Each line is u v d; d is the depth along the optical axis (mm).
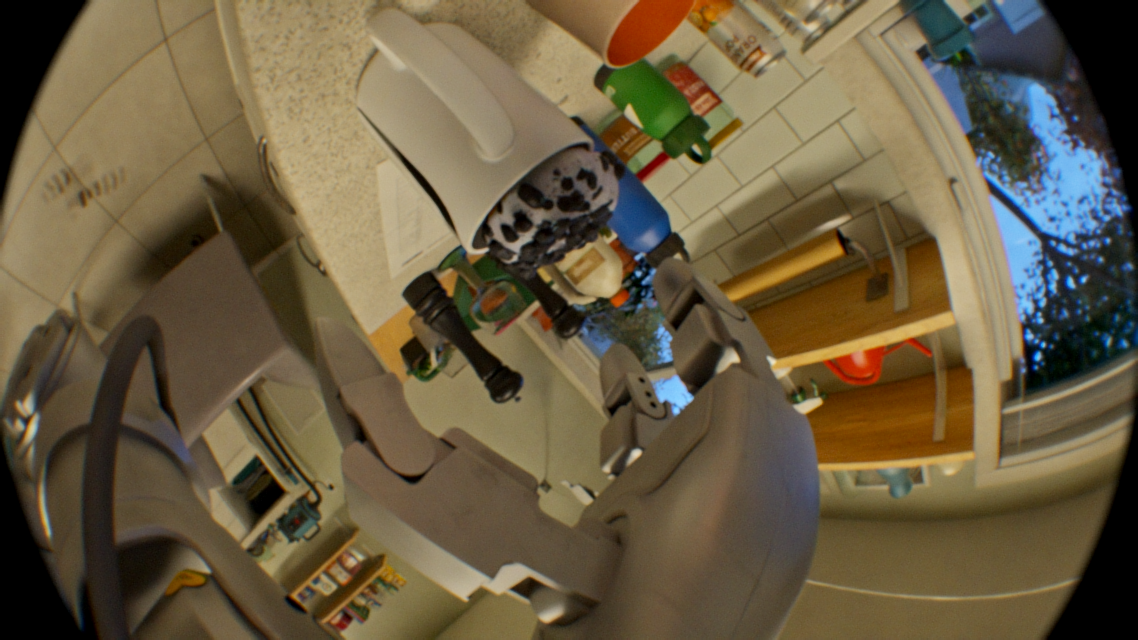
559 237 189
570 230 188
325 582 1692
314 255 1431
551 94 323
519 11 177
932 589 414
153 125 354
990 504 382
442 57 90
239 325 624
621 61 185
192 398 505
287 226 1251
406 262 429
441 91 94
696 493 57
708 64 471
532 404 1685
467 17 155
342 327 81
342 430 66
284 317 1309
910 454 408
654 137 361
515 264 180
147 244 565
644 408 151
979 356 351
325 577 1708
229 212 875
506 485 66
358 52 125
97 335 444
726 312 121
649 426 143
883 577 614
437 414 1499
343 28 104
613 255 606
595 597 52
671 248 429
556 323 604
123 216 408
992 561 269
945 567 428
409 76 129
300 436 2054
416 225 364
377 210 277
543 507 1564
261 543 1362
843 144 403
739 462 58
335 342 75
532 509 63
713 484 56
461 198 143
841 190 453
